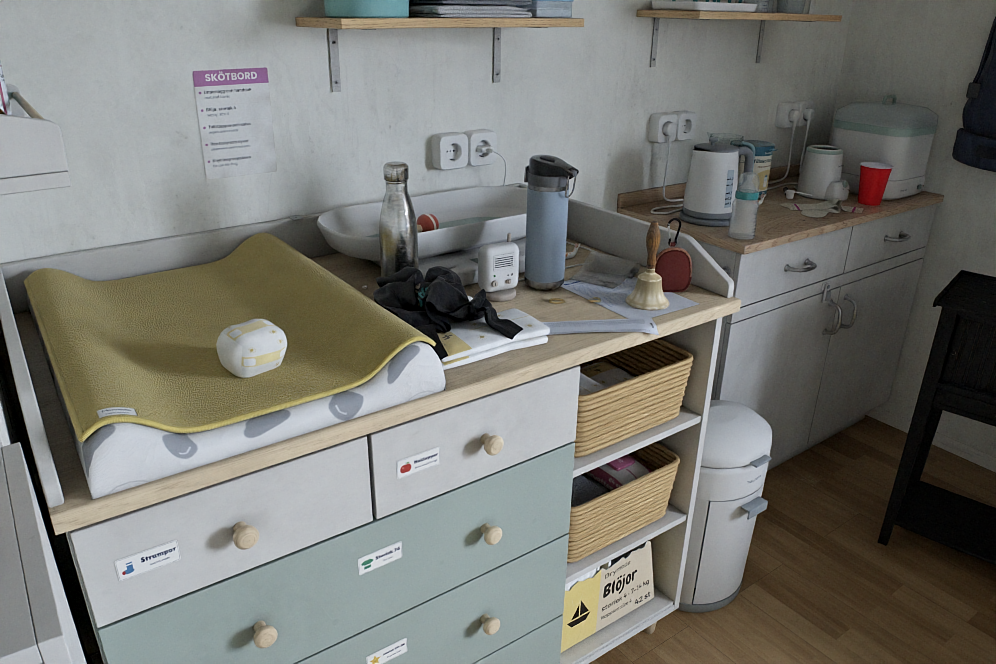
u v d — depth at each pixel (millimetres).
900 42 2431
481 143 1817
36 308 1177
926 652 1772
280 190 1582
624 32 1984
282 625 1072
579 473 1391
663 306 1395
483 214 1807
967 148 2278
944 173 2413
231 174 1509
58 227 1356
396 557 1159
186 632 980
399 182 1323
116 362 1007
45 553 550
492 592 1328
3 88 929
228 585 995
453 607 1280
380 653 1211
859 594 1956
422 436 1108
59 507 828
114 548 882
